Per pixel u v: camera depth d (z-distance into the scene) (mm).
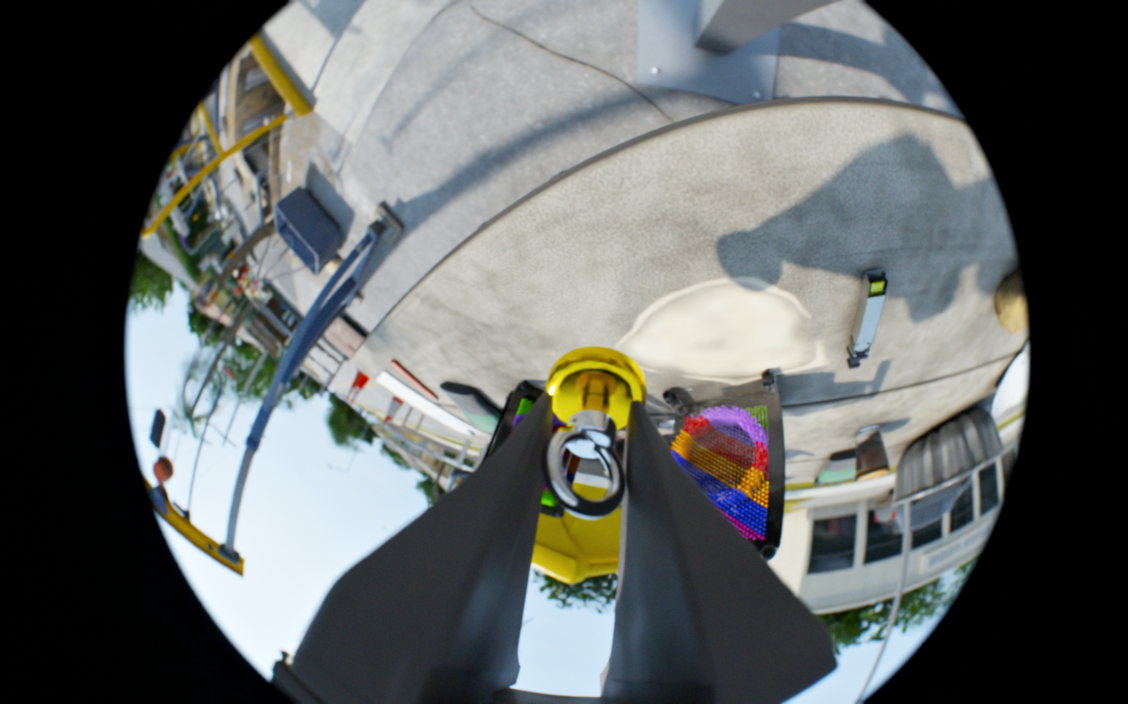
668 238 101
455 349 255
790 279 92
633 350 172
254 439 622
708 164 69
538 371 240
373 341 334
